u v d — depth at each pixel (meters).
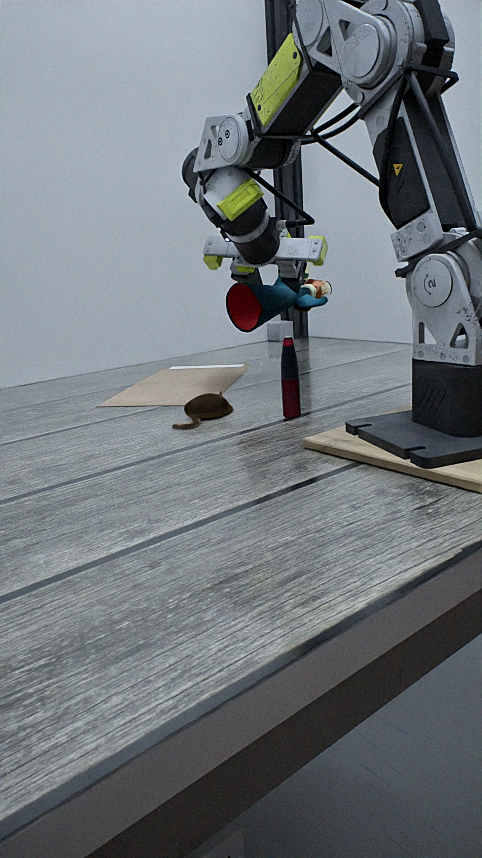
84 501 0.494
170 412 0.757
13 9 0.907
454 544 0.383
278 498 0.472
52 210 0.983
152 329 1.125
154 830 0.263
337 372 0.923
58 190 0.984
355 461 0.541
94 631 0.320
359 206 1.150
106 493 0.508
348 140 1.138
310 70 0.583
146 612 0.333
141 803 0.244
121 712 0.262
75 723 0.258
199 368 1.021
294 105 0.644
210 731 0.261
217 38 1.118
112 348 1.082
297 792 0.821
